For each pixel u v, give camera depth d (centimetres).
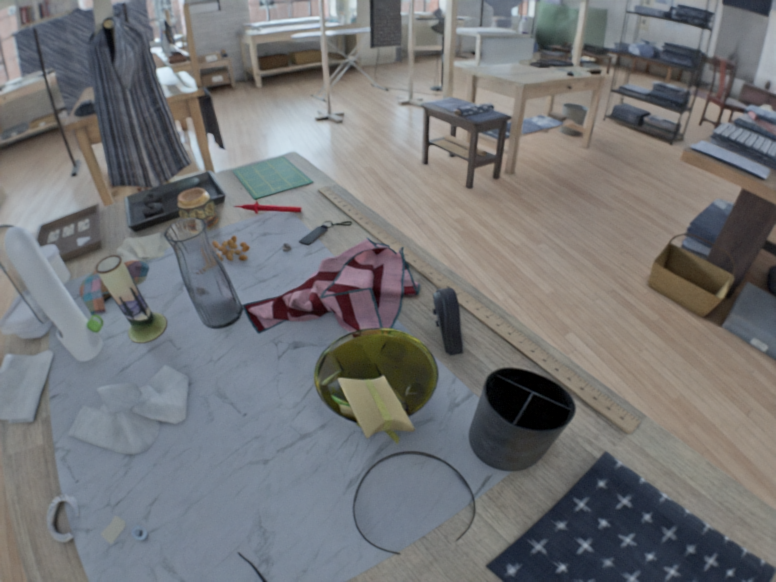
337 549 34.5
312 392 53.4
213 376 54.4
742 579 23.2
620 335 158.4
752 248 156.3
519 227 230.8
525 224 233.7
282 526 36.4
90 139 173.6
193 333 61.4
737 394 125.4
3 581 39.9
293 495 40.0
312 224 91.1
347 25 566.8
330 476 42.6
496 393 46.6
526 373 46.4
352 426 49.0
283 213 94.9
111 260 53.8
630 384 136.3
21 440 37.6
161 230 87.9
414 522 37.9
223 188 106.3
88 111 165.8
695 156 139.3
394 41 380.2
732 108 388.6
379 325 64.3
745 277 188.7
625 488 38.5
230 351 58.8
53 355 53.0
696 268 181.5
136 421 45.4
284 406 51.1
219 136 242.4
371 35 370.0
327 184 108.2
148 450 42.3
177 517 35.0
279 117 408.9
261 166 118.1
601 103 497.6
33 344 54.1
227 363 56.7
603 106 484.2
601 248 213.5
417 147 333.3
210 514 36.3
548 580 30.4
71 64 257.4
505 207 250.2
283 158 123.2
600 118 433.7
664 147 363.3
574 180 286.9
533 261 203.4
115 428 43.8
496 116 250.9
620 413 49.1
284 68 556.0
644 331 159.6
